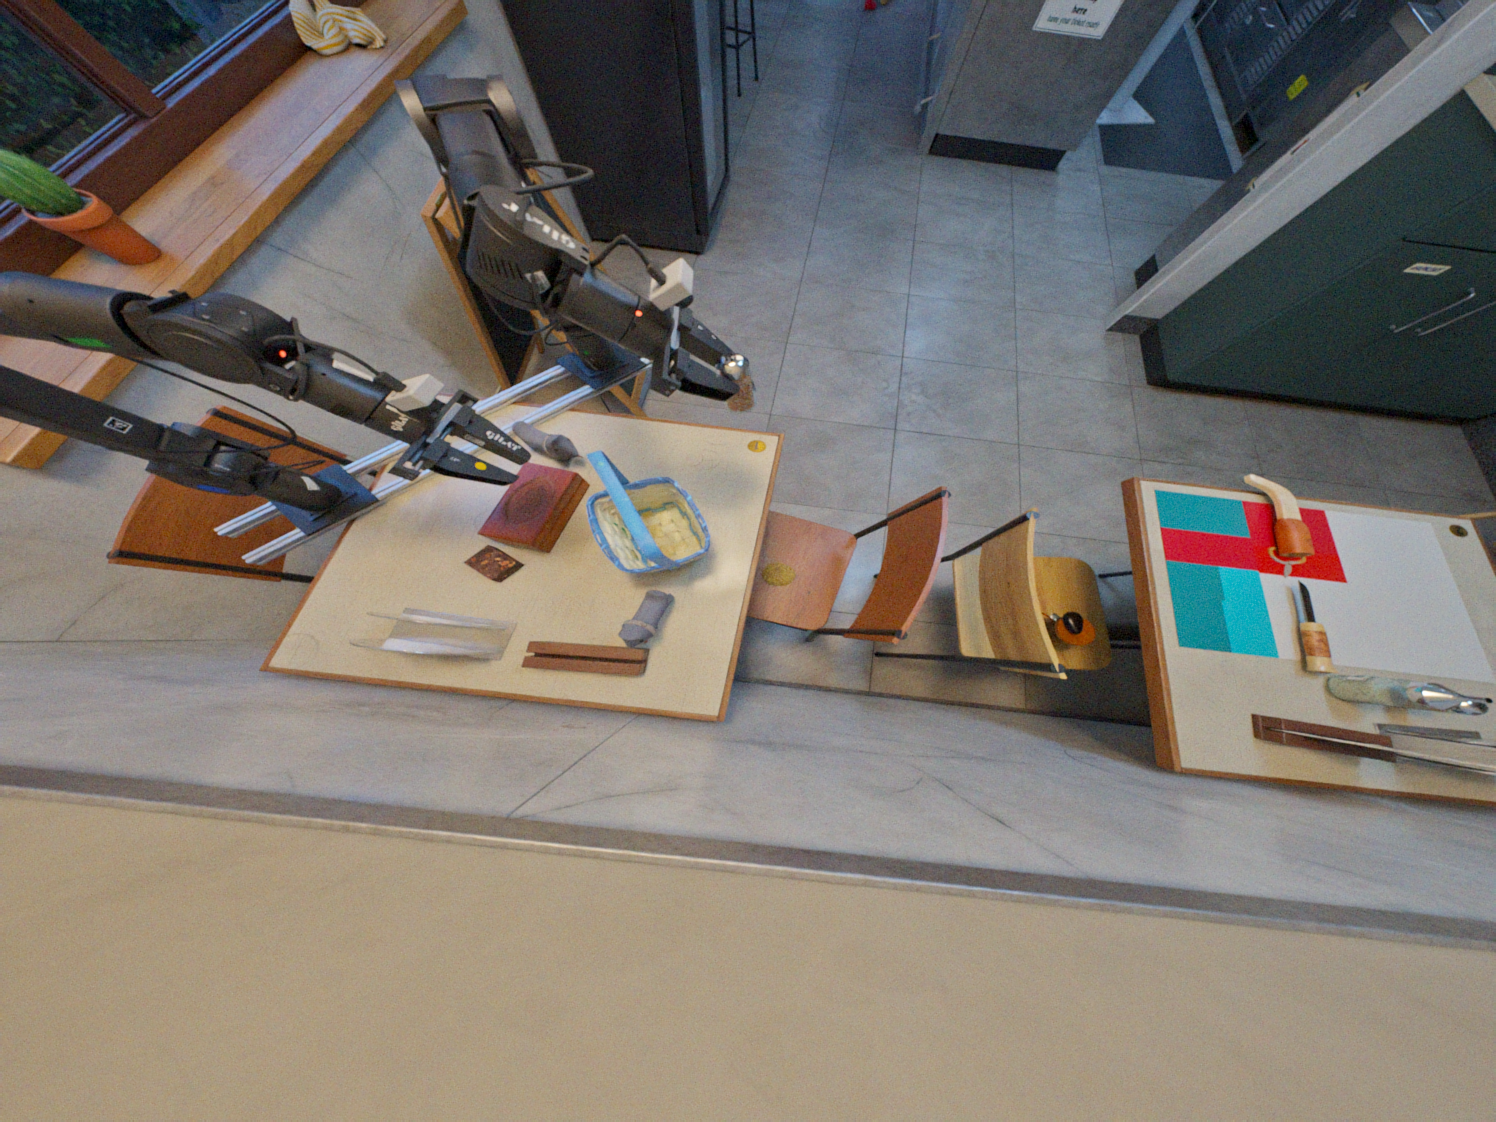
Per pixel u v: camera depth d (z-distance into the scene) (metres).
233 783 0.271
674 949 0.173
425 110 0.310
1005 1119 0.122
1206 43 2.970
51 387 0.377
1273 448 1.748
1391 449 1.782
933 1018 0.154
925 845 0.294
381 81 0.932
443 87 0.316
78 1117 0.100
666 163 1.574
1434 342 1.405
